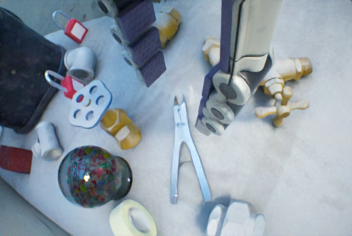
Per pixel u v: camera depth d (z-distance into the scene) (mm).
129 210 221
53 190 317
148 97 286
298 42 219
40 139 317
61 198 304
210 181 219
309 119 192
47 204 316
